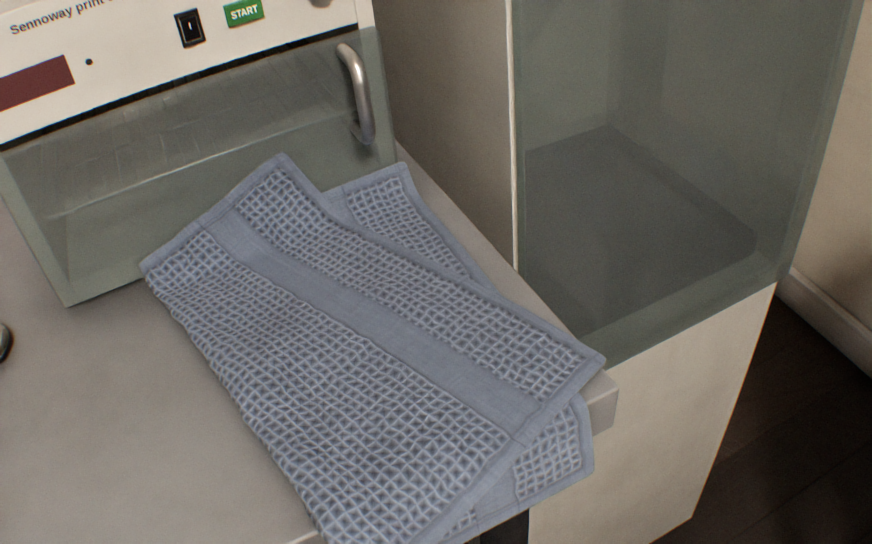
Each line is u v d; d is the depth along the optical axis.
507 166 0.503
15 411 0.404
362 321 0.426
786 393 1.373
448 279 0.447
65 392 0.413
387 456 0.353
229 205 0.466
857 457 1.237
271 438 0.360
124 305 0.468
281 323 0.429
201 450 0.373
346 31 0.478
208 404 0.396
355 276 0.457
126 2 0.371
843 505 1.169
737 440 1.307
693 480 1.078
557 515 0.904
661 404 0.844
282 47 0.663
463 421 0.365
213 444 0.375
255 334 0.419
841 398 1.344
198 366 0.419
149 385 0.411
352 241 0.485
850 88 1.183
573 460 0.376
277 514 0.340
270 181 0.471
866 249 1.287
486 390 0.379
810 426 1.306
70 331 0.454
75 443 0.382
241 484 0.355
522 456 0.359
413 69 0.603
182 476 0.361
